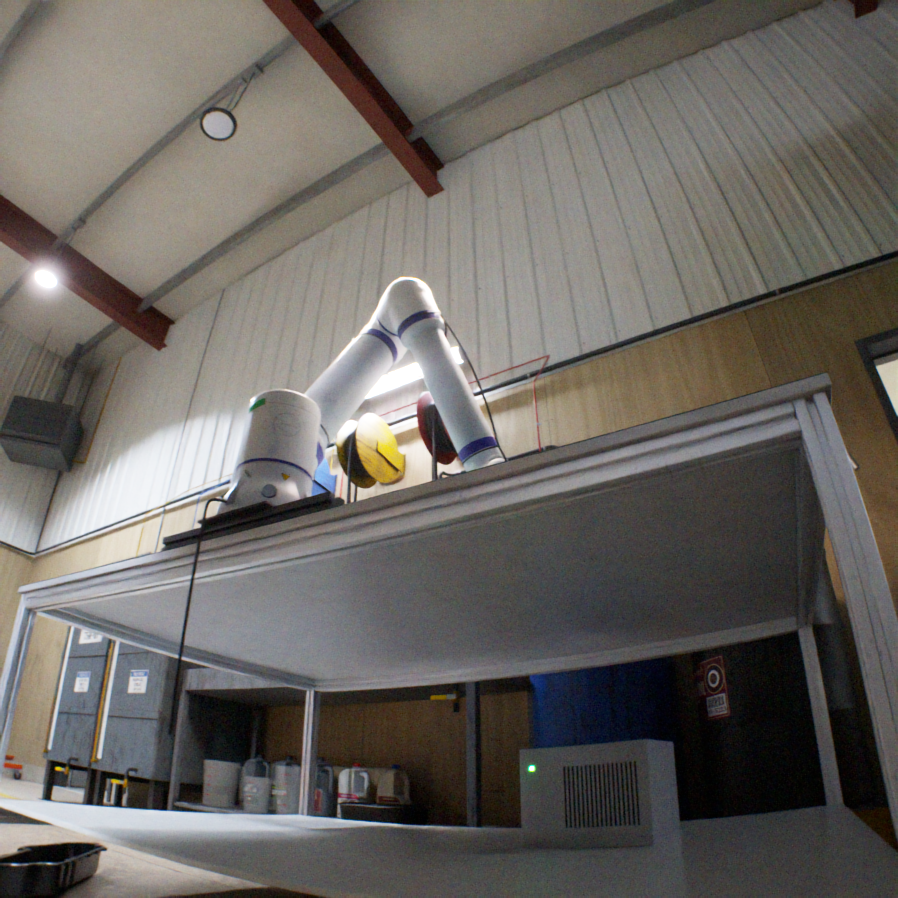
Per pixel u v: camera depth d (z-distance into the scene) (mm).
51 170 5105
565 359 3576
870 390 2468
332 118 4920
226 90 4474
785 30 3821
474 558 1087
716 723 1754
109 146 4976
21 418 6319
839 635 1730
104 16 3901
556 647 1763
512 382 3625
